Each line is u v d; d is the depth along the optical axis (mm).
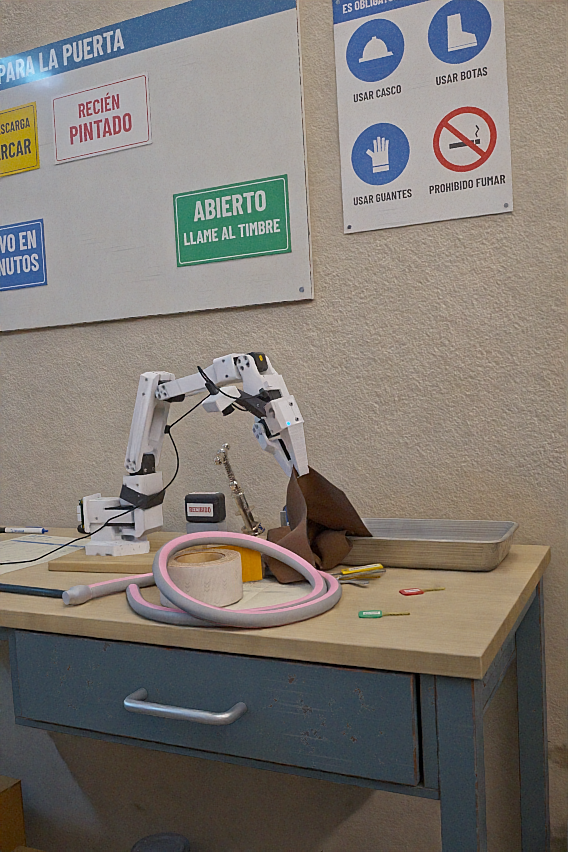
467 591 890
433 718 719
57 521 1488
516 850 1162
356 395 1217
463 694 703
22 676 920
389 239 1176
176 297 1328
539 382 1101
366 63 1168
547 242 1082
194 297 1314
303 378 1252
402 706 722
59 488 1480
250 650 782
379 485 1212
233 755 815
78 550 1170
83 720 886
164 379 1107
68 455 1465
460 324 1141
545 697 1095
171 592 813
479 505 1149
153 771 1437
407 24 1138
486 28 1092
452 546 973
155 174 1328
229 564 883
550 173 1074
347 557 1037
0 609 922
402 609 835
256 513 1306
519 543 1128
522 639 1080
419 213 1152
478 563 964
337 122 1197
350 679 743
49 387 1473
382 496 1211
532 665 1077
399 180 1161
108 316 1391
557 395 1092
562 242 1074
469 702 702
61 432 1468
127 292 1370
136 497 1111
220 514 1252
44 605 926
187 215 1306
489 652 715
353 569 975
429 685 718
